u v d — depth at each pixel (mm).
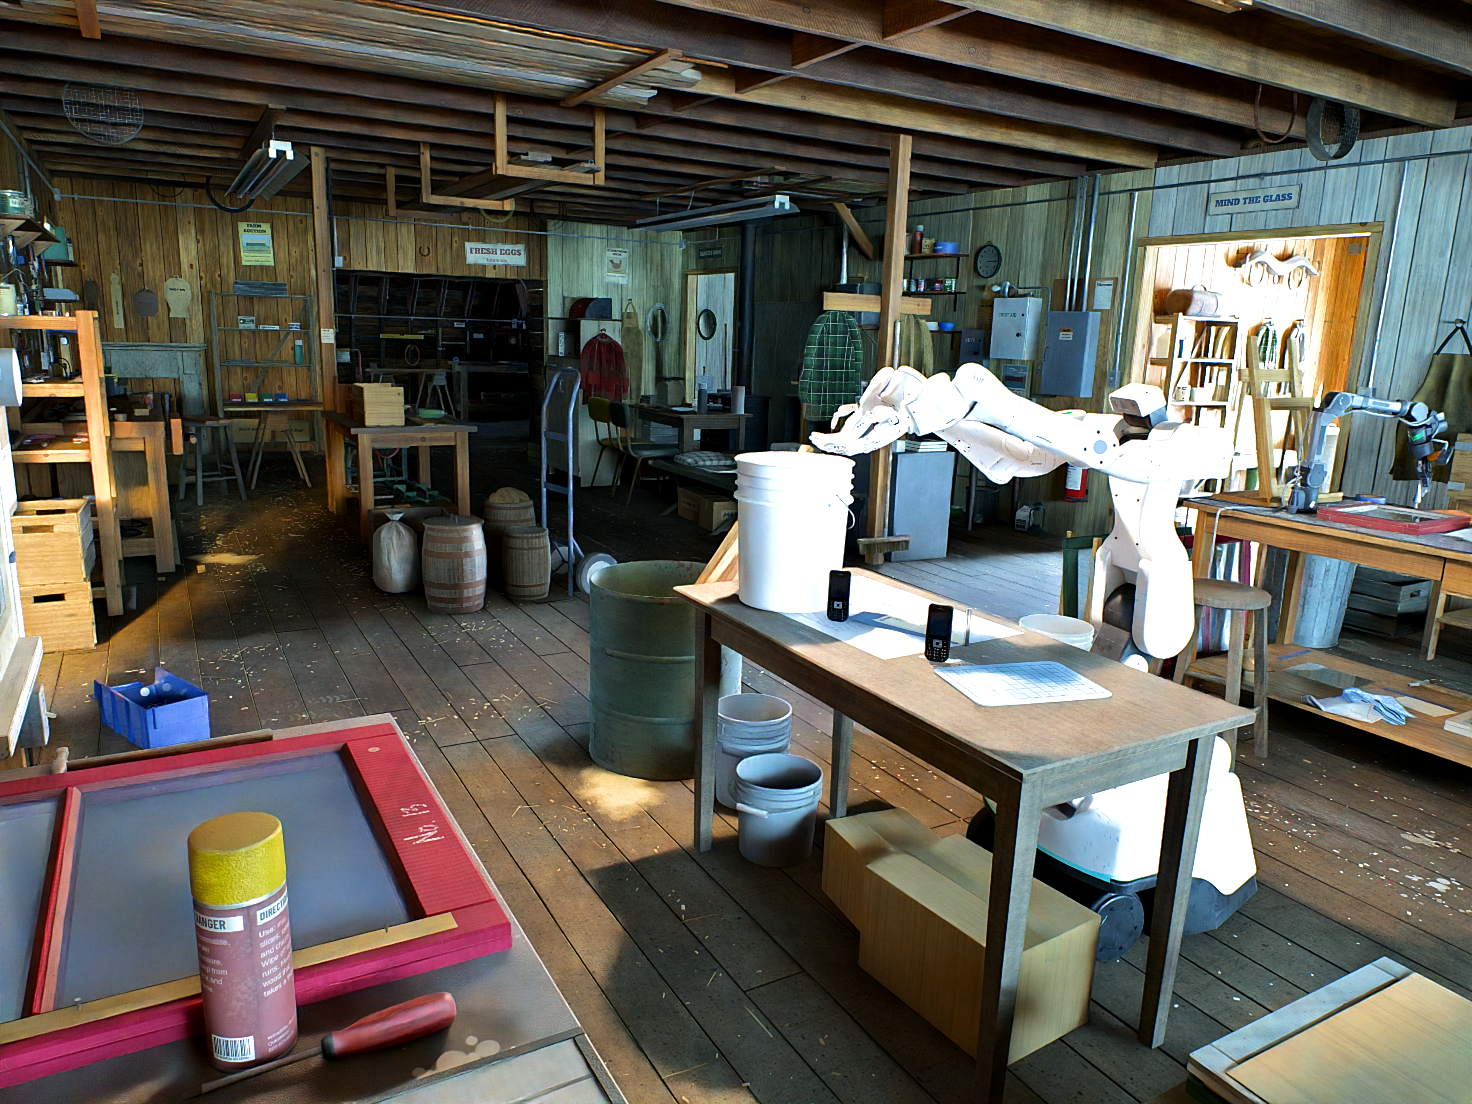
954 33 4260
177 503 7714
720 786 3127
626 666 3223
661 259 12565
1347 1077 1423
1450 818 3213
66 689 3882
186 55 4933
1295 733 3884
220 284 10231
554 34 4131
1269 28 4343
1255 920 2600
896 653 2217
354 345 14435
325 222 7175
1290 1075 1423
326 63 4715
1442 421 3563
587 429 9094
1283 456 4088
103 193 9584
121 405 6209
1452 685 4513
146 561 5898
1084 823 2354
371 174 8770
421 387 14843
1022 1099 1960
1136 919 2391
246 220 10228
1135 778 1895
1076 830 2372
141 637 4532
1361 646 5063
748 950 2404
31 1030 782
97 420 4632
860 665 2130
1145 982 2108
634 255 12378
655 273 12564
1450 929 2587
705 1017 2163
